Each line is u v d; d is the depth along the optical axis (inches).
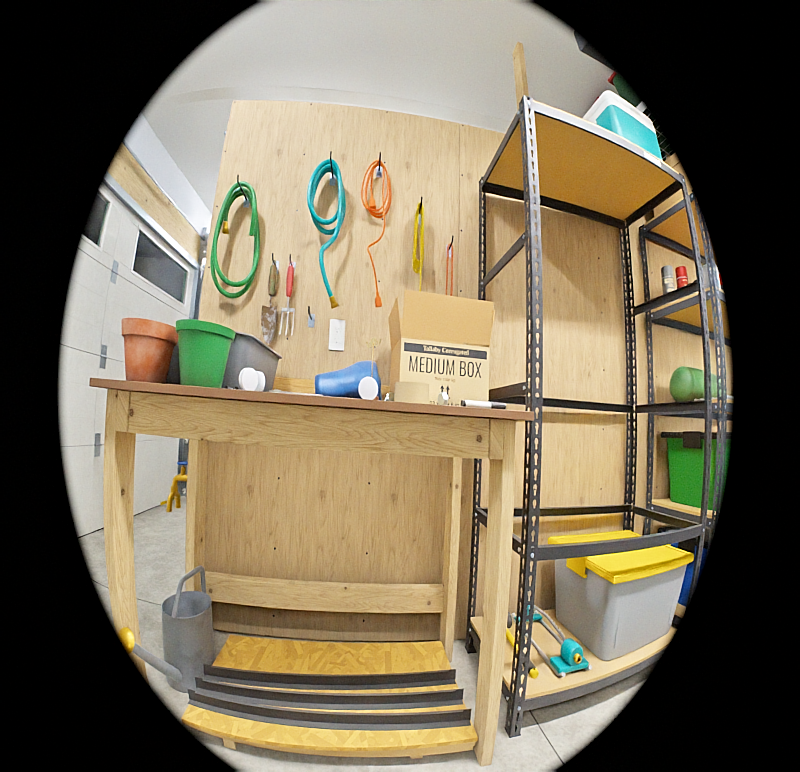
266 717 30.70
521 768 28.15
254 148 53.38
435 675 39.13
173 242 103.50
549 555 34.95
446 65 71.12
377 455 52.62
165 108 78.12
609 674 35.43
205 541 48.62
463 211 57.00
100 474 75.15
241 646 41.62
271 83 76.66
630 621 38.11
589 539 51.36
